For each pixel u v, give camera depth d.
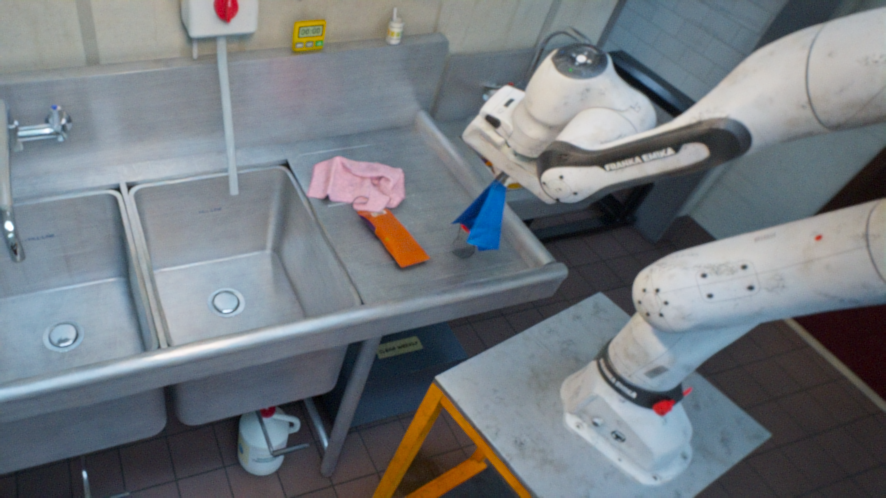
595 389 0.967
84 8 1.206
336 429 1.643
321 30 1.368
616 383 0.933
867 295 0.619
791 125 0.606
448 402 1.061
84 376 1.005
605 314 1.194
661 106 2.375
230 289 1.622
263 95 1.433
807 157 2.154
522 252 1.323
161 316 1.168
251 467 1.837
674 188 2.563
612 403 0.951
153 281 1.227
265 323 1.554
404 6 1.428
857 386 2.253
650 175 0.718
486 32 1.559
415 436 1.203
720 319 0.729
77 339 1.482
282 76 1.409
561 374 1.089
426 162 1.541
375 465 1.920
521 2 1.523
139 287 1.219
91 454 1.883
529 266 1.310
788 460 2.027
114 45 1.283
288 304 1.602
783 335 2.404
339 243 1.320
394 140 1.595
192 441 1.935
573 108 0.819
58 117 1.228
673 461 0.974
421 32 1.497
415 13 1.452
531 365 1.099
